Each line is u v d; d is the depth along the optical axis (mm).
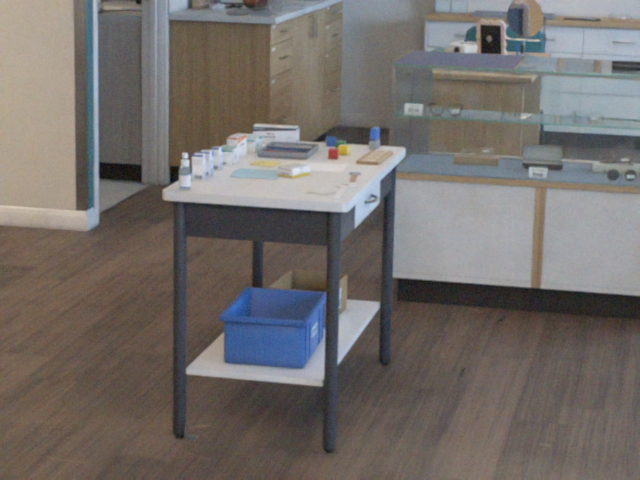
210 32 8588
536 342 5970
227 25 8560
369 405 5219
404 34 10748
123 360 5636
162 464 4661
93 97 7598
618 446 4895
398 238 6439
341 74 10897
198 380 5435
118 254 7180
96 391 5296
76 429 4934
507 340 5987
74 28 7436
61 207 7637
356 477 4595
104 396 5248
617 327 6195
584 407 5249
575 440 4938
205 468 4637
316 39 9606
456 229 6380
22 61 7527
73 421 5005
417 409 5191
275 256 7211
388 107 10875
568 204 6264
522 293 6391
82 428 4945
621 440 4948
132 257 7131
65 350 5737
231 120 8664
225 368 4836
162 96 8677
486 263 6383
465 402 5271
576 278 6318
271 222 4675
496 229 6346
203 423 5014
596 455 4814
